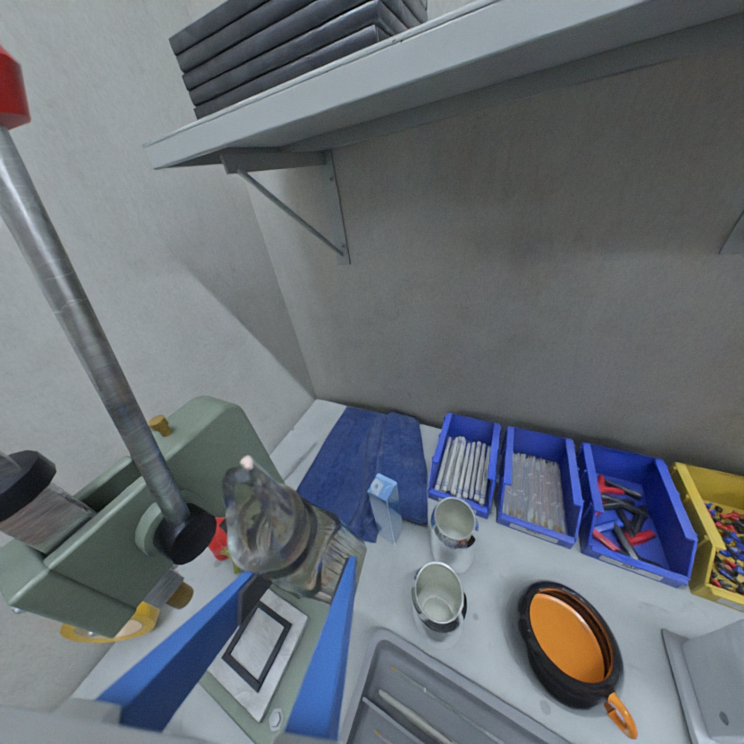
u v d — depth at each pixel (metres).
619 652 0.288
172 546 0.177
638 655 0.322
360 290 0.551
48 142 0.303
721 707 0.256
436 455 0.499
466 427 0.575
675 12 0.193
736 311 0.330
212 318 0.505
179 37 0.252
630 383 0.428
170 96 0.398
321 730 0.060
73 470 0.361
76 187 0.327
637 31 0.218
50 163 0.306
